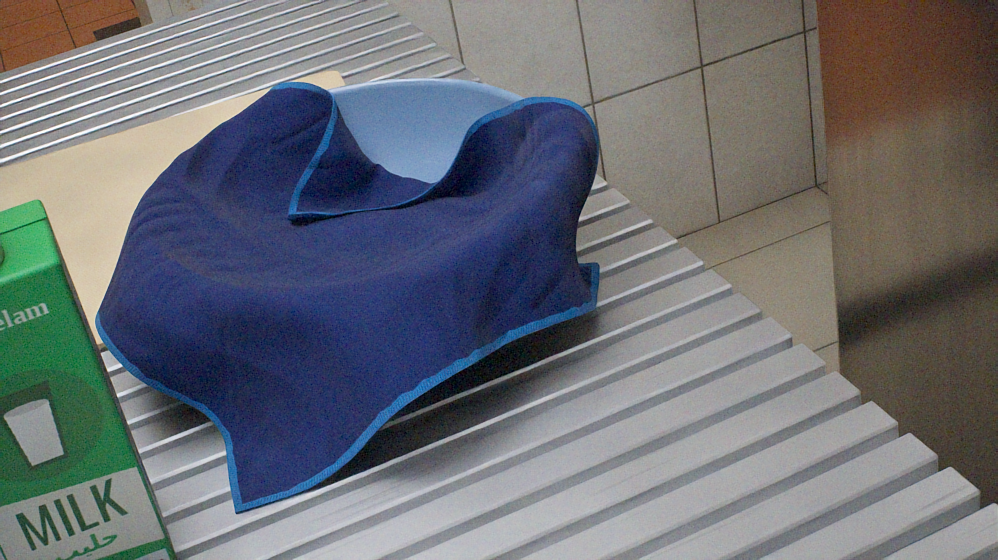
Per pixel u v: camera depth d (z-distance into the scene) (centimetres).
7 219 63.1
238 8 135.1
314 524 69.7
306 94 92.5
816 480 66.3
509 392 76.3
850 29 100.1
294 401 73.6
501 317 74.2
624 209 91.6
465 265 73.3
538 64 224.0
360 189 93.3
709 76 237.4
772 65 241.4
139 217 82.4
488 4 216.3
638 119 235.6
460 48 217.6
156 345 75.3
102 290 92.4
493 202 85.9
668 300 81.1
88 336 61.4
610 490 68.2
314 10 130.9
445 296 72.4
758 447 69.9
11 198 107.0
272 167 91.4
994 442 100.6
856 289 112.5
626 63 230.1
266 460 74.1
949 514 63.5
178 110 116.5
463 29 216.5
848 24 100.1
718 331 78.3
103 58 130.2
